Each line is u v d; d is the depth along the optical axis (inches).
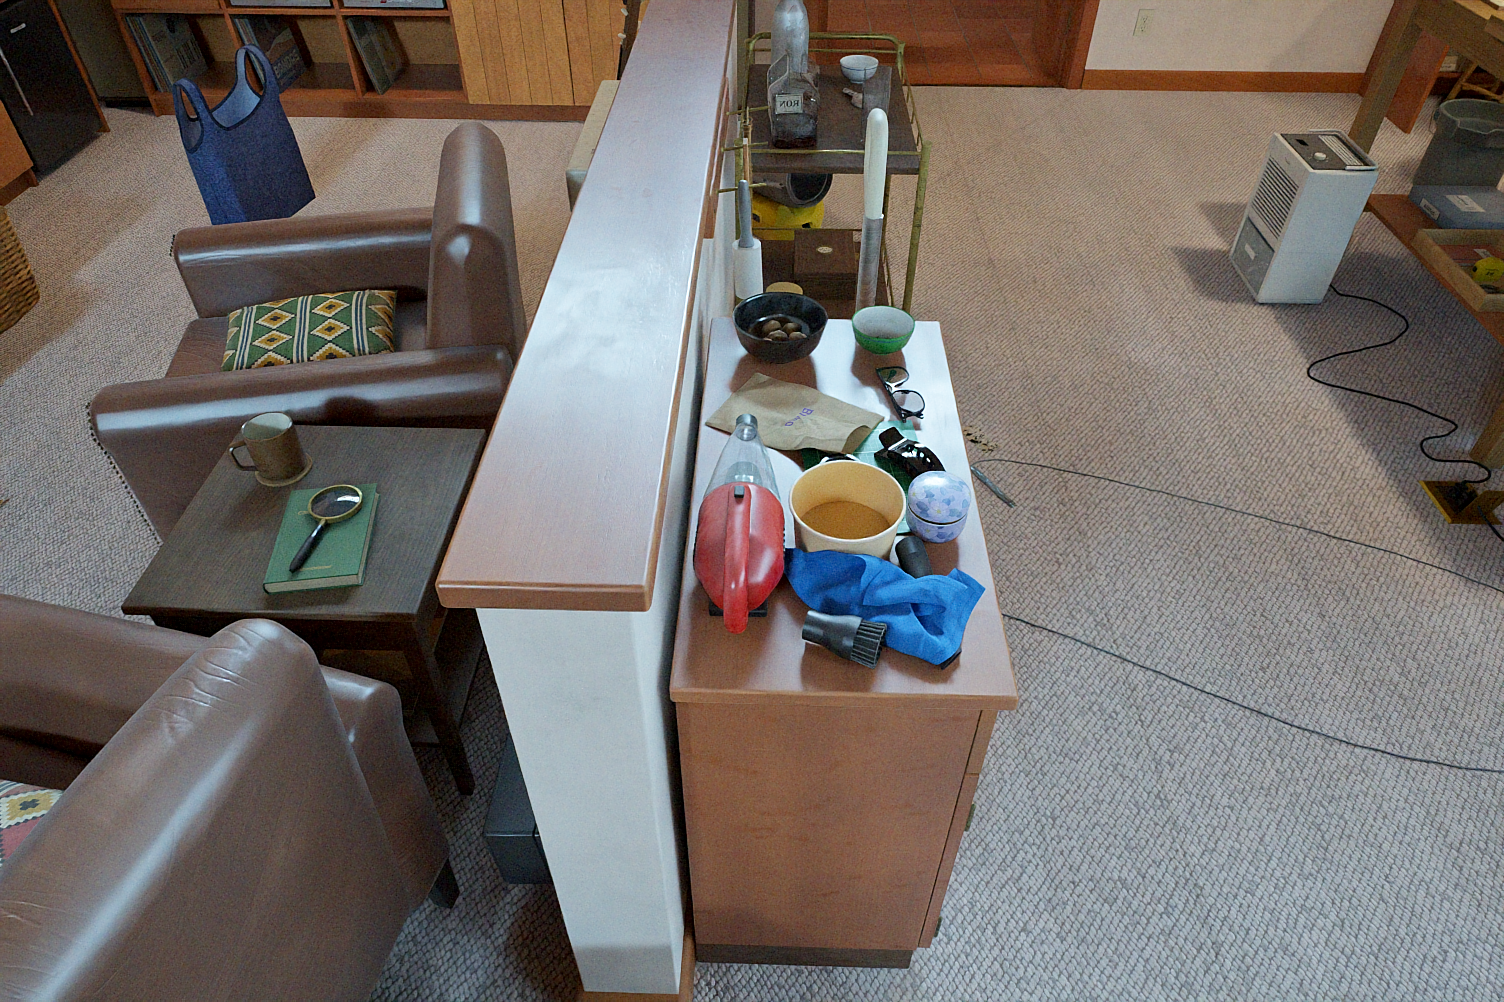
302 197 146.70
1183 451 104.57
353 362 74.82
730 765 48.74
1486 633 85.91
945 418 58.56
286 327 84.31
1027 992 63.41
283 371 73.94
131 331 121.67
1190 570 91.52
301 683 43.51
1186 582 90.38
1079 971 64.40
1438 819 72.60
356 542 61.32
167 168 157.50
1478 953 65.32
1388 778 75.16
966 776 48.96
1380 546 93.93
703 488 53.82
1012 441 105.78
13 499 98.53
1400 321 123.98
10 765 56.68
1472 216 122.21
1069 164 159.34
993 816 72.71
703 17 82.25
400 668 73.95
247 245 90.55
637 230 53.72
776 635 46.07
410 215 93.26
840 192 151.43
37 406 110.11
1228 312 125.51
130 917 35.43
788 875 56.25
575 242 52.67
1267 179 124.49
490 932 66.23
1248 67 181.59
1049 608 87.98
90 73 172.18
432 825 60.87
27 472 101.64
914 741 46.87
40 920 33.48
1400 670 82.87
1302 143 120.08
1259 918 67.05
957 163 159.55
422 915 67.09
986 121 172.85
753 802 51.02
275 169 140.53
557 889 51.07
